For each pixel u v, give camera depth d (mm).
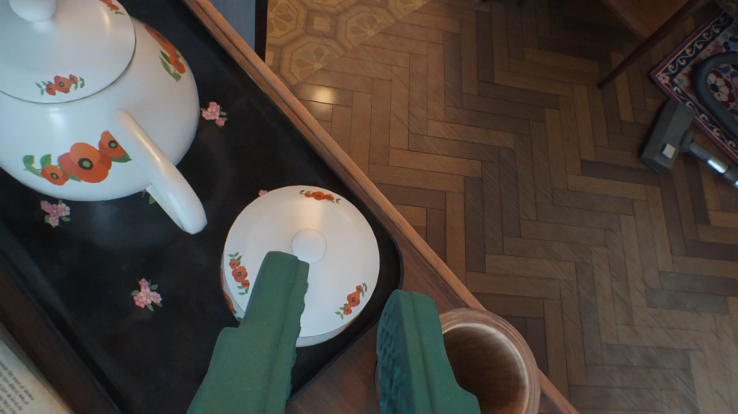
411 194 1239
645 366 1229
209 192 361
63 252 326
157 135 288
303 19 1339
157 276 334
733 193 1481
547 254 1270
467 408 92
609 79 1451
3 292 313
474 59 1426
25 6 219
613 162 1417
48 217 330
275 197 287
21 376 283
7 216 325
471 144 1328
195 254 344
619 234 1341
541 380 374
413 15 1429
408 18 1421
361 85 1311
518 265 1241
